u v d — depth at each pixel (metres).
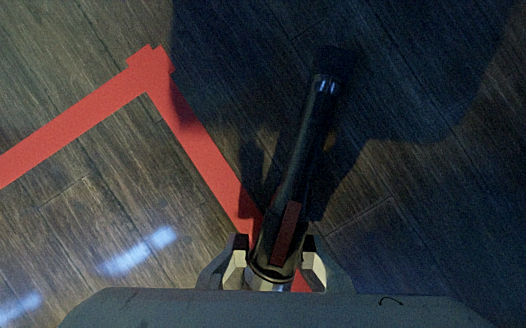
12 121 0.164
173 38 0.155
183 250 0.162
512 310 0.152
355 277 0.156
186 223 0.161
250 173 0.157
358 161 0.152
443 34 0.146
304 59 0.151
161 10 0.155
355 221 0.154
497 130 0.147
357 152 0.152
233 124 0.156
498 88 0.146
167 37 0.155
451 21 0.146
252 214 0.157
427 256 0.153
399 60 0.148
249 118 0.155
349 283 0.106
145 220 0.162
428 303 0.090
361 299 0.092
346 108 0.151
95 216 0.164
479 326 0.081
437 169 0.150
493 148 0.148
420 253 0.153
